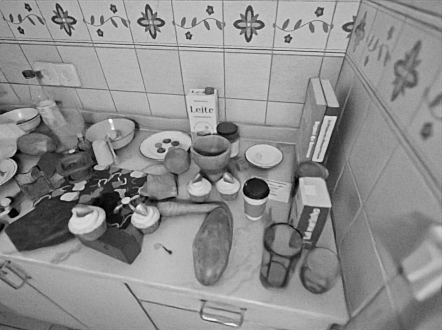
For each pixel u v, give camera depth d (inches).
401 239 12.66
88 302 29.82
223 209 24.55
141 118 36.46
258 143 34.62
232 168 30.38
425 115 11.85
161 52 30.15
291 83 29.77
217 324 26.15
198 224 23.81
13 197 26.22
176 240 22.43
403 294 11.97
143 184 28.08
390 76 15.84
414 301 11.12
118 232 19.95
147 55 30.73
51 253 21.51
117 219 24.20
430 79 11.79
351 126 22.13
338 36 25.62
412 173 12.38
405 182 12.89
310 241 20.64
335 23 24.92
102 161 30.28
